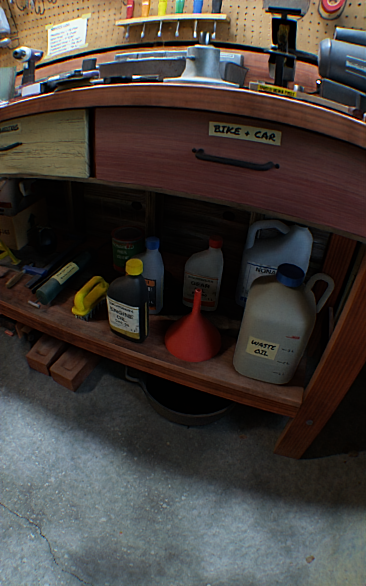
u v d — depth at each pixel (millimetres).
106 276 1094
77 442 896
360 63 411
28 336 1183
